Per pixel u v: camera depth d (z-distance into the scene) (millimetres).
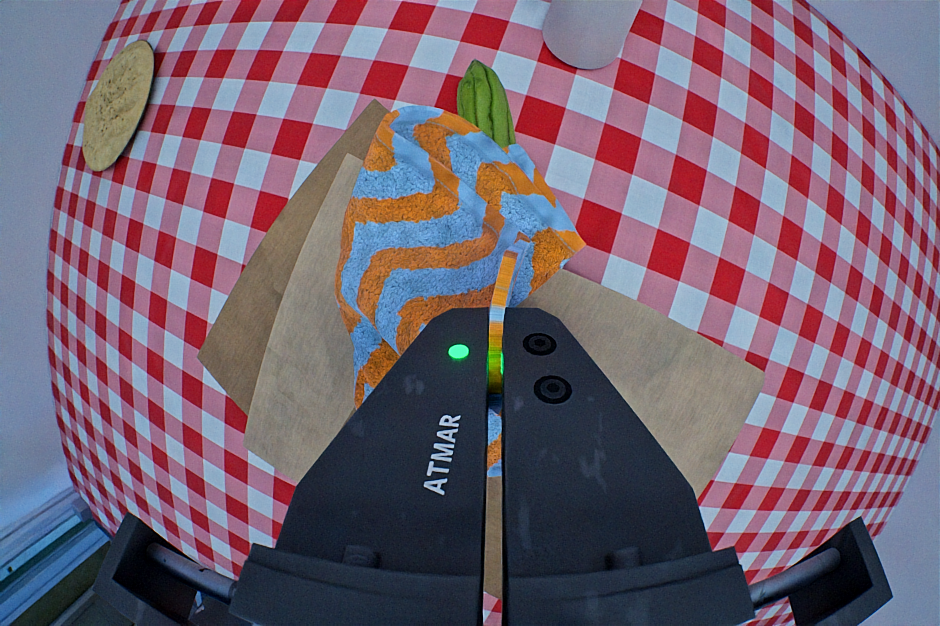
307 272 238
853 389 238
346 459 62
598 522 50
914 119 195
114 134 213
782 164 219
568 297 206
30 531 167
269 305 243
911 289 222
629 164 226
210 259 242
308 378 247
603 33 171
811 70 205
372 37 220
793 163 218
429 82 224
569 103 222
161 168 235
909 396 236
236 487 266
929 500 195
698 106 218
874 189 214
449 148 188
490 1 214
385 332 170
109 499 289
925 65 127
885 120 202
